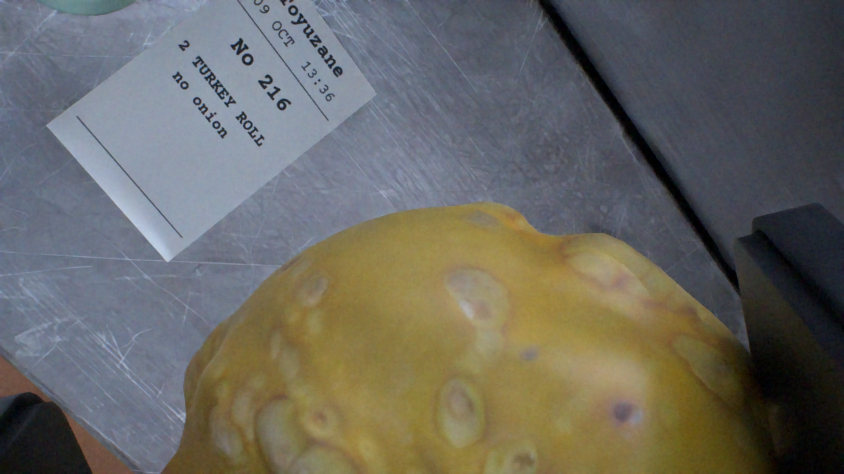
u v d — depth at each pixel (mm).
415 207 445
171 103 399
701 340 80
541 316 75
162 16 392
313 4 411
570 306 77
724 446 70
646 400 69
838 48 299
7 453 80
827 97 323
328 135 425
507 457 67
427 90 436
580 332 72
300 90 416
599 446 66
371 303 74
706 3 340
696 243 500
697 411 71
